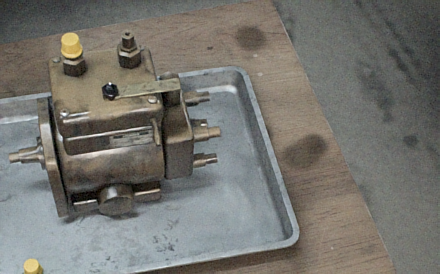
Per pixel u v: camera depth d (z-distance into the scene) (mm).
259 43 959
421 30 2277
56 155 732
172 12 2315
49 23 2286
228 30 971
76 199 797
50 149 724
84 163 741
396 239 1877
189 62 940
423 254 1854
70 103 678
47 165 723
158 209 820
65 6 2327
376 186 1964
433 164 2004
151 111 682
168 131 748
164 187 835
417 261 1843
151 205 822
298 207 823
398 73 2181
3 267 780
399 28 2281
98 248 793
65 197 771
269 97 909
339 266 784
